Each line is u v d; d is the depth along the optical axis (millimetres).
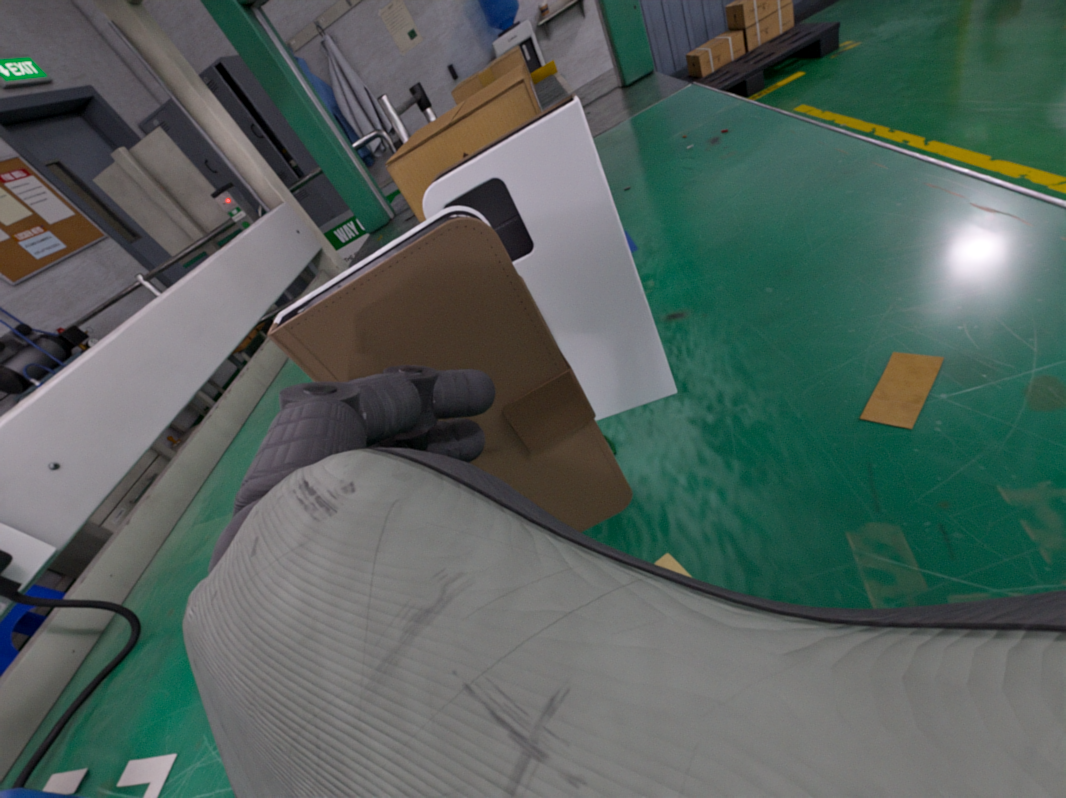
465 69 3624
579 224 205
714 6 3591
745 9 2891
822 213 329
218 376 3362
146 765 262
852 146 373
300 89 951
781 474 207
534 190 195
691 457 236
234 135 735
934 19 2364
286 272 727
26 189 2612
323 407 79
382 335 149
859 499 184
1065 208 236
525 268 219
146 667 328
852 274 273
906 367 214
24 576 328
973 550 156
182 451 508
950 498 170
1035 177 1301
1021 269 223
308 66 3603
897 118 1864
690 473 230
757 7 2888
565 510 222
